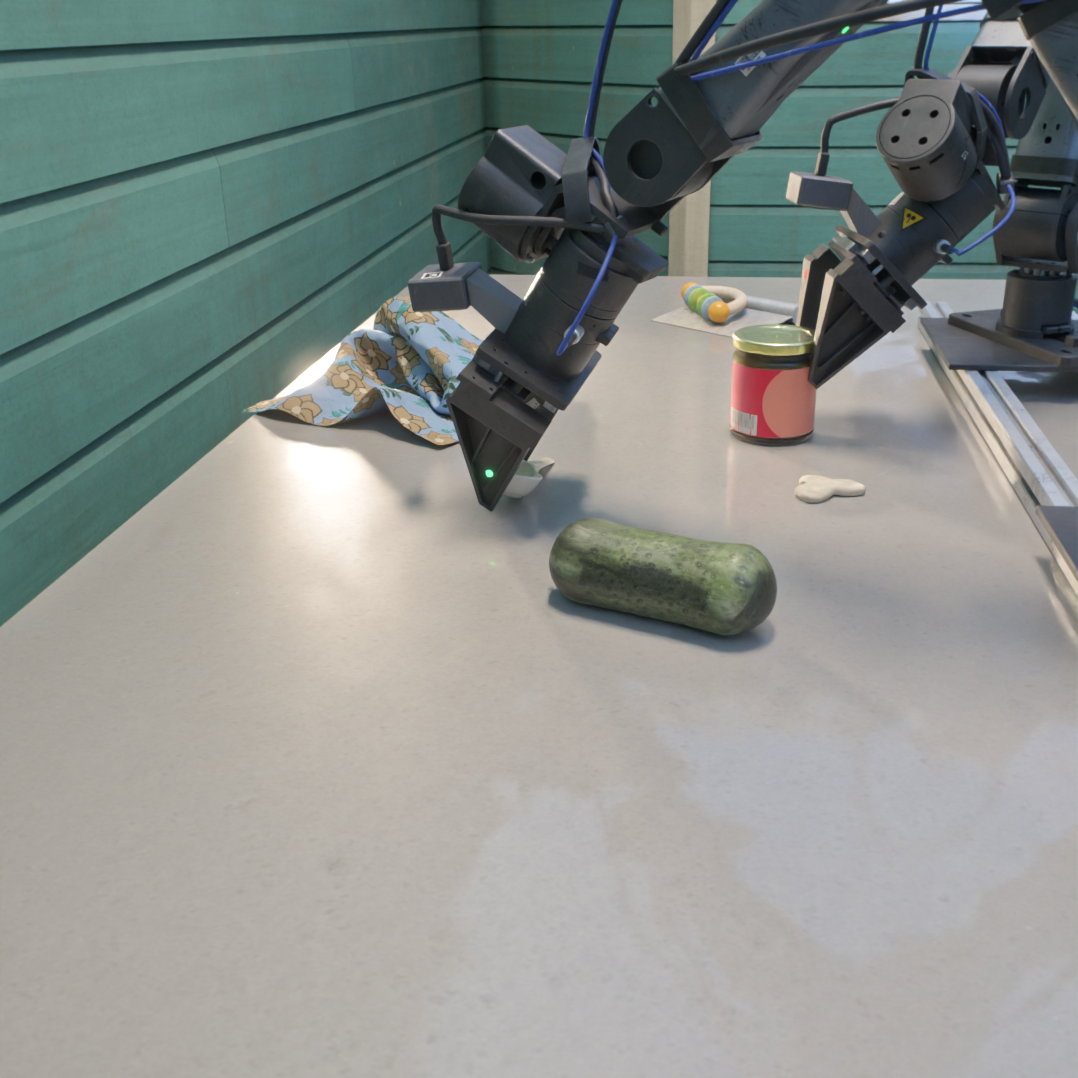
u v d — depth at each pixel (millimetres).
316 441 1059
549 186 797
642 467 986
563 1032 439
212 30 1440
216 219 1471
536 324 828
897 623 728
